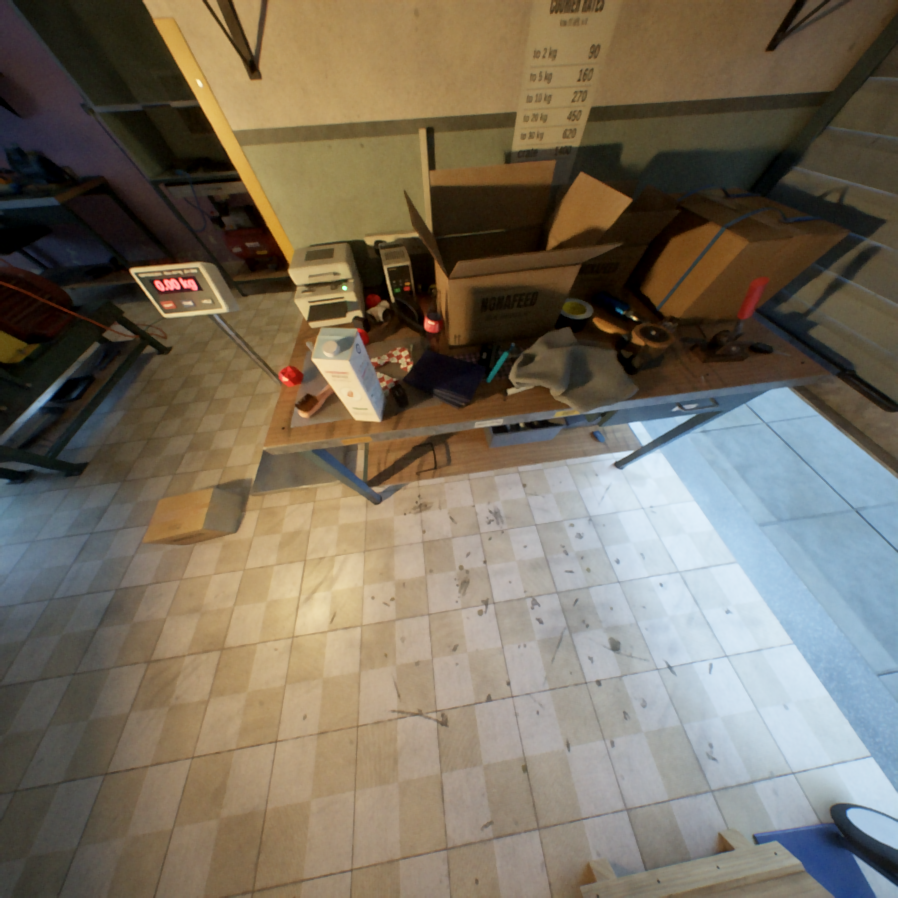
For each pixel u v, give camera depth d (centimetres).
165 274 74.1
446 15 48.0
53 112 169.3
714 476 128.3
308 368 67.4
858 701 83.9
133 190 206.0
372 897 66.9
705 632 94.7
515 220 64.2
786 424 144.2
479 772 77.9
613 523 117.1
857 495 121.1
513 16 49.1
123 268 233.8
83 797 77.4
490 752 80.1
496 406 58.4
